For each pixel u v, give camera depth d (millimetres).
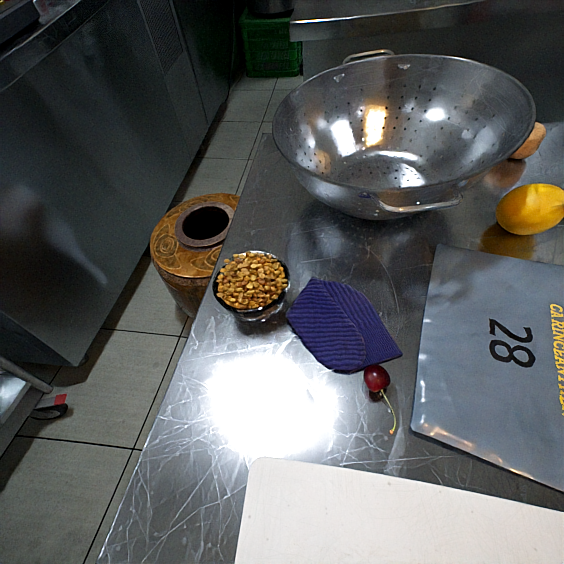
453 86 510
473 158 476
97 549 1052
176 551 305
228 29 2367
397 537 283
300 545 285
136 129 1471
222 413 364
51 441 1238
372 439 336
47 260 1104
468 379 357
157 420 367
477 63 485
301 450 336
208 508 318
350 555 280
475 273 431
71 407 1299
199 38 1976
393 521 289
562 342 375
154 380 1322
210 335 420
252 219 538
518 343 376
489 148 459
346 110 559
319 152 549
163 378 1325
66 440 1235
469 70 493
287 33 2499
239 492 322
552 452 319
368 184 532
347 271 458
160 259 1077
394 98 551
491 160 439
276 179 591
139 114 1487
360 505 296
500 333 385
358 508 295
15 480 1184
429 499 295
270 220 532
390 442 334
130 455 1181
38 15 1084
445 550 278
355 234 497
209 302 450
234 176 2041
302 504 300
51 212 1105
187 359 405
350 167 562
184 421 364
